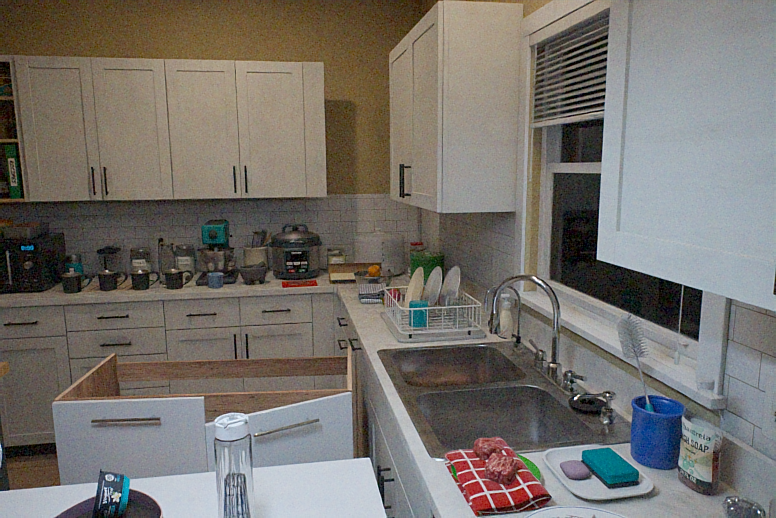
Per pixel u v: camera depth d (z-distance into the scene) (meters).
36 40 3.393
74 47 3.434
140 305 3.140
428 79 2.348
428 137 2.383
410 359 2.135
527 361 1.994
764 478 1.127
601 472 1.228
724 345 1.236
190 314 3.158
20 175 3.254
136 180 3.311
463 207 2.277
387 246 3.960
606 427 1.489
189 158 3.343
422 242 3.792
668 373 1.386
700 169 0.838
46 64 3.128
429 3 3.542
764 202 0.729
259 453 1.862
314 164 3.468
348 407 2.007
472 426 1.765
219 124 3.342
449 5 2.141
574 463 1.270
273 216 3.792
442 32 2.155
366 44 3.727
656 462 1.284
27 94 3.135
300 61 3.672
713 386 1.170
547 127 2.161
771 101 0.713
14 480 2.999
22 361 3.086
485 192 2.283
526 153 2.203
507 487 1.169
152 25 3.489
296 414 1.909
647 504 1.157
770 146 0.717
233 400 1.996
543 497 1.140
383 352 2.102
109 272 3.175
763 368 1.140
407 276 3.564
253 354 3.302
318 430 1.960
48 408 3.149
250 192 3.426
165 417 1.970
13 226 3.215
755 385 1.161
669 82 0.898
